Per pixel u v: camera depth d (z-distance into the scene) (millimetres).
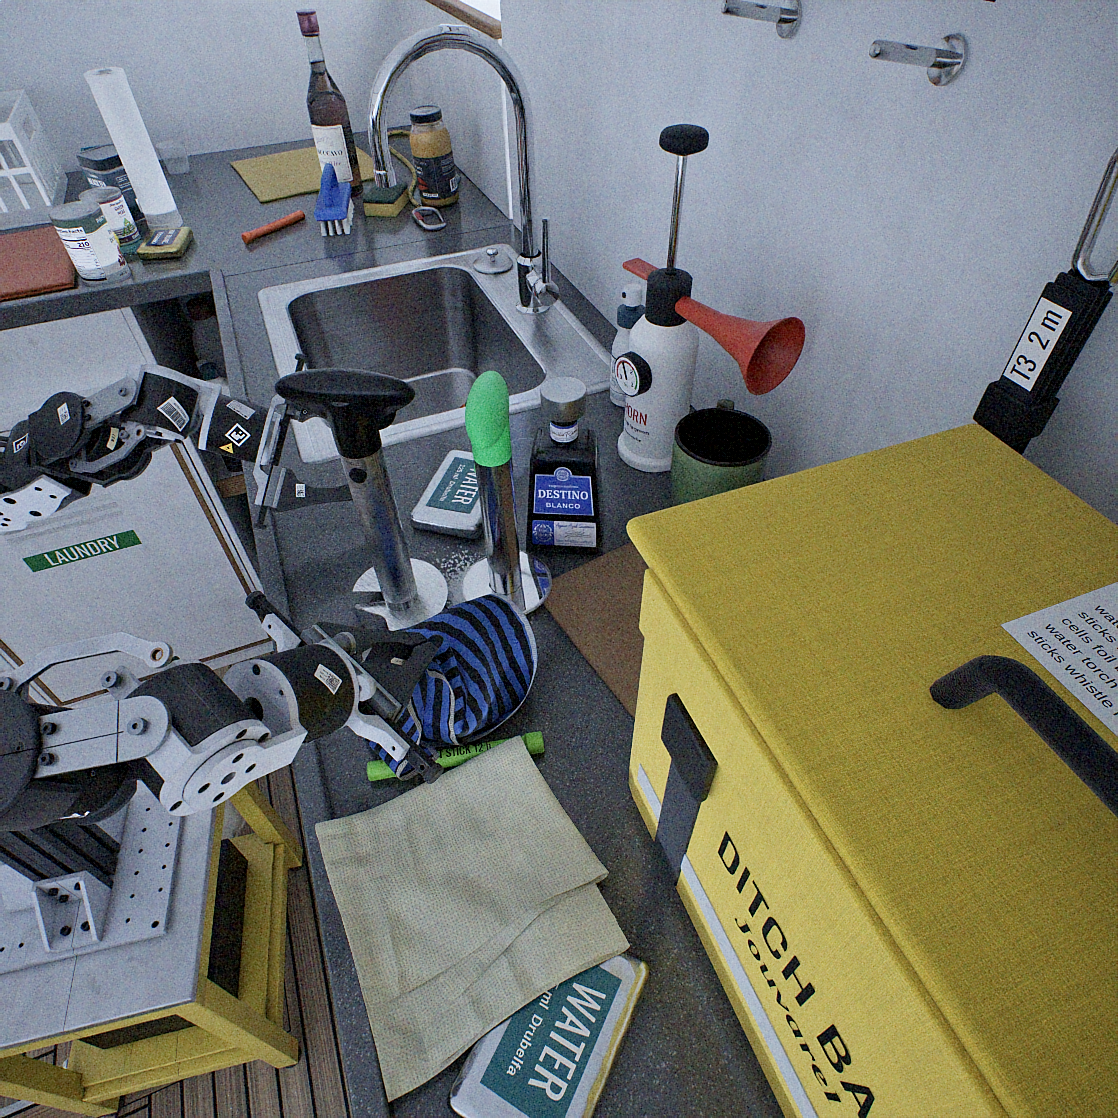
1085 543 348
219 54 1544
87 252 1127
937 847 247
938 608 322
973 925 230
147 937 884
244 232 1272
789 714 285
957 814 255
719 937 418
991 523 360
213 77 1566
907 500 373
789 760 273
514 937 454
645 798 496
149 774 326
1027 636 309
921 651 305
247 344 1026
